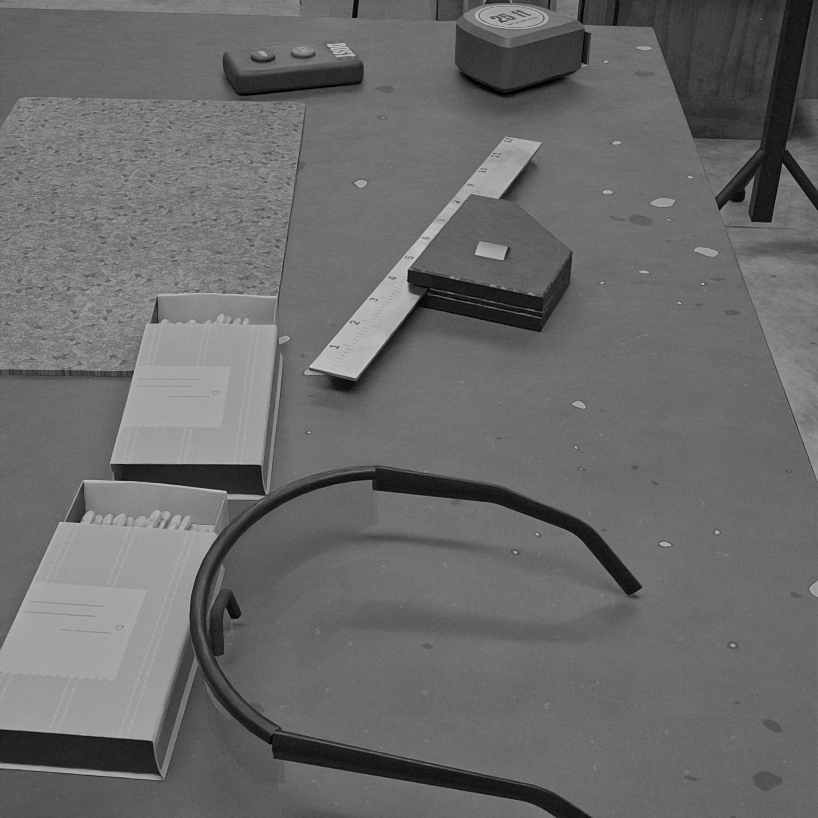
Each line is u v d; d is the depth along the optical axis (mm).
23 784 466
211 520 578
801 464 627
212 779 469
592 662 519
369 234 805
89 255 769
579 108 973
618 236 810
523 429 645
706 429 648
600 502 600
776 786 472
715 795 468
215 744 482
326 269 769
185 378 633
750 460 629
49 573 524
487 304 720
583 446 635
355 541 575
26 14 1111
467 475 614
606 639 530
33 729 459
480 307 723
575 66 1008
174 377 634
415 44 1073
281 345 702
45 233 790
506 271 726
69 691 474
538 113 963
